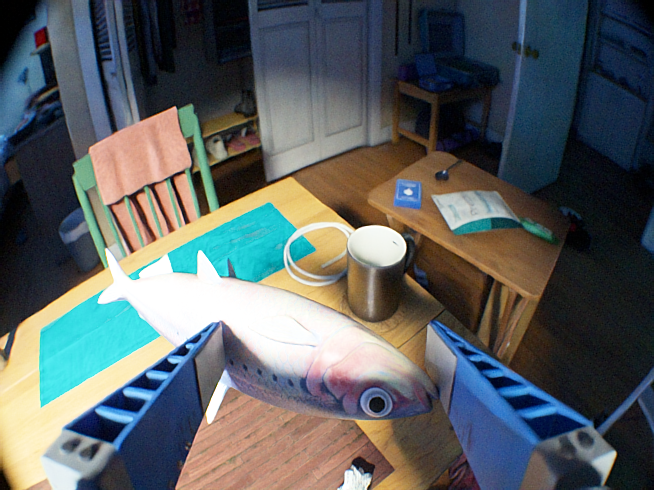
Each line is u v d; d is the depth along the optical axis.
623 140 2.549
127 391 0.086
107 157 0.712
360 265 0.432
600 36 2.415
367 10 2.013
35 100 1.573
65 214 1.677
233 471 0.347
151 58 1.542
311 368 0.140
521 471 0.069
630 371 1.151
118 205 0.828
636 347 1.235
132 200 0.856
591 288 1.538
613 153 2.716
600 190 2.299
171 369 0.112
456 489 0.936
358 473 0.327
